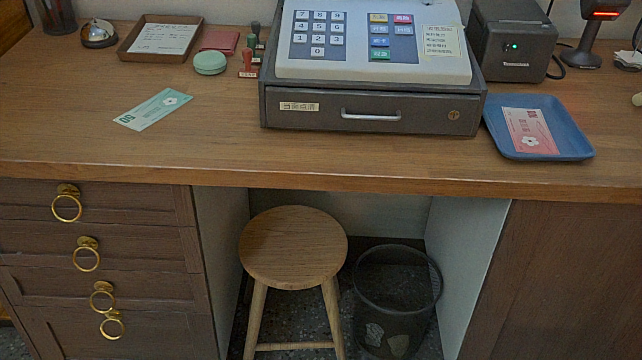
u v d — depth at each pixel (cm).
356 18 102.1
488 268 112.2
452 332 139.5
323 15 101.8
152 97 107.5
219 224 127.7
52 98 106.2
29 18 136.5
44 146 93.8
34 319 126.8
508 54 111.4
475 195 92.0
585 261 108.7
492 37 109.1
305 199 174.6
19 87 109.0
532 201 97.7
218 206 125.6
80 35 123.8
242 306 177.4
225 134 98.3
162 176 91.7
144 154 92.8
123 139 96.1
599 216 99.6
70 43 125.2
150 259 112.0
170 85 111.6
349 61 94.1
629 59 121.5
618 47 131.8
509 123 102.8
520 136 99.4
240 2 132.9
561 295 115.8
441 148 96.7
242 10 134.2
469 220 127.6
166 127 99.5
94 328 129.9
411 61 94.3
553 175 91.5
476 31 118.3
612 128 103.4
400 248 162.0
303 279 129.6
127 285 118.8
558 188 90.4
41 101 105.2
